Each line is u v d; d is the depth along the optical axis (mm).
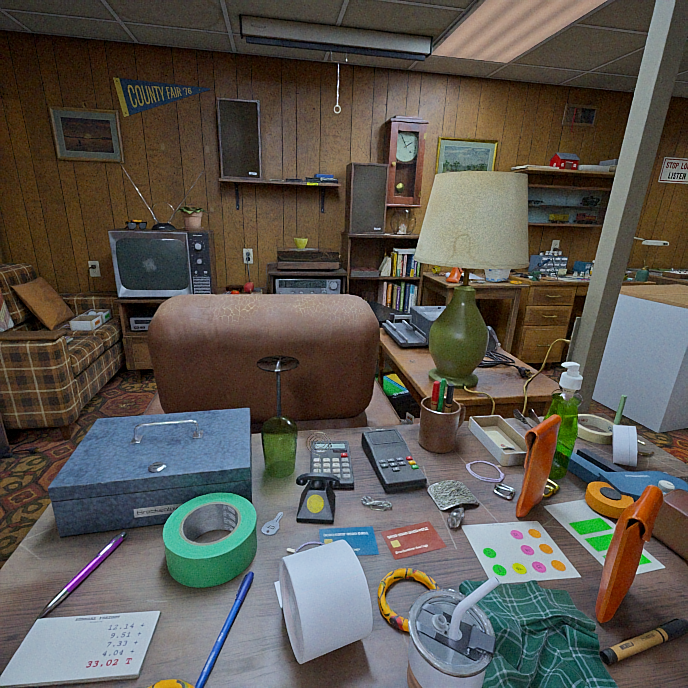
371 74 2828
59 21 2284
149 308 2927
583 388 1101
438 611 405
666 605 516
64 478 577
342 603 414
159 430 708
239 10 2084
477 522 645
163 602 497
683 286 2834
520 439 852
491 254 985
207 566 508
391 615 478
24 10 2167
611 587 471
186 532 571
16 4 2103
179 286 2629
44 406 1985
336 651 449
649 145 905
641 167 919
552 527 640
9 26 2371
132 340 2677
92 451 642
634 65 2636
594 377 1095
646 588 539
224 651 445
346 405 994
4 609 482
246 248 3070
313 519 630
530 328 3117
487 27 2154
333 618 408
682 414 2409
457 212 994
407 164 3055
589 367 1081
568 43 2341
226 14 2128
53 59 2505
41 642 442
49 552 563
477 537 614
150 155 2763
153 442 672
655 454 851
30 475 1841
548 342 3184
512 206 978
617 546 463
